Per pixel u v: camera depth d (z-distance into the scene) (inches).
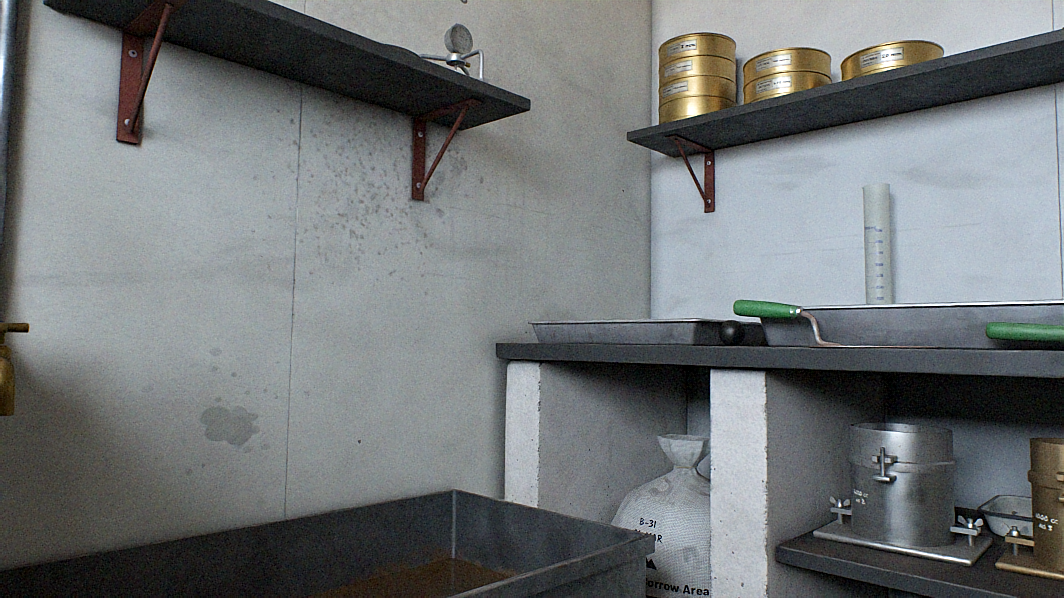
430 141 60.94
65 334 40.98
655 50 85.95
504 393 66.23
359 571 53.68
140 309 43.91
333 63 48.47
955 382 61.88
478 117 59.48
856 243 68.35
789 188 73.29
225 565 46.47
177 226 45.67
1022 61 53.94
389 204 57.63
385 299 57.02
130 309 43.50
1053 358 36.13
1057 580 41.59
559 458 63.89
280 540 49.25
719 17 80.18
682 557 57.15
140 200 44.13
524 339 68.42
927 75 56.98
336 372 53.59
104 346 42.40
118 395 42.85
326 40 44.79
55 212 40.84
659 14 85.88
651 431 74.50
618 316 79.46
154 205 44.71
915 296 64.49
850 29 70.01
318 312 52.68
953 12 63.79
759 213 75.40
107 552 41.57
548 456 62.86
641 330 55.19
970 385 61.09
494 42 66.94
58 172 41.02
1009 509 56.84
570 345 58.30
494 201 66.19
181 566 44.50
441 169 61.71
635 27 83.93
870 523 48.37
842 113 66.45
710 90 71.89
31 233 39.97
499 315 66.12
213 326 47.09
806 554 46.59
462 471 62.19
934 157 64.12
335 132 54.27
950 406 62.03
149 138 44.64
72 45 41.76
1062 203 57.44
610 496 69.10
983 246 61.06
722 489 49.75
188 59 46.54
